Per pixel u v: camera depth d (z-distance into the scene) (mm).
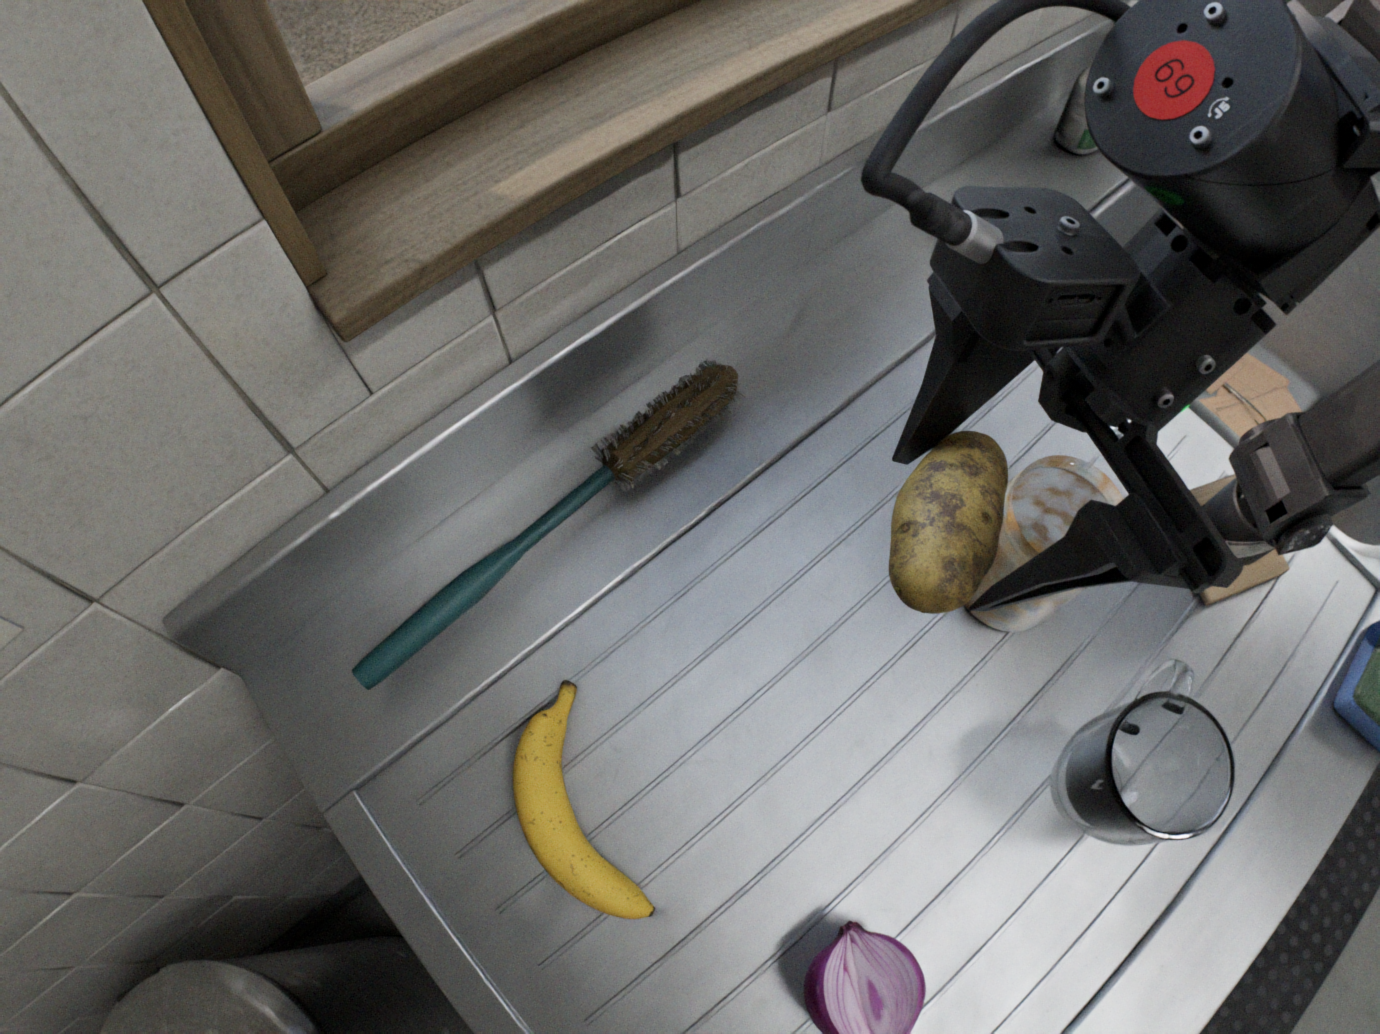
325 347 418
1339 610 551
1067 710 527
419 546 581
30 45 210
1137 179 188
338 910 1236
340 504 496
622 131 427
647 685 541
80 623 417
